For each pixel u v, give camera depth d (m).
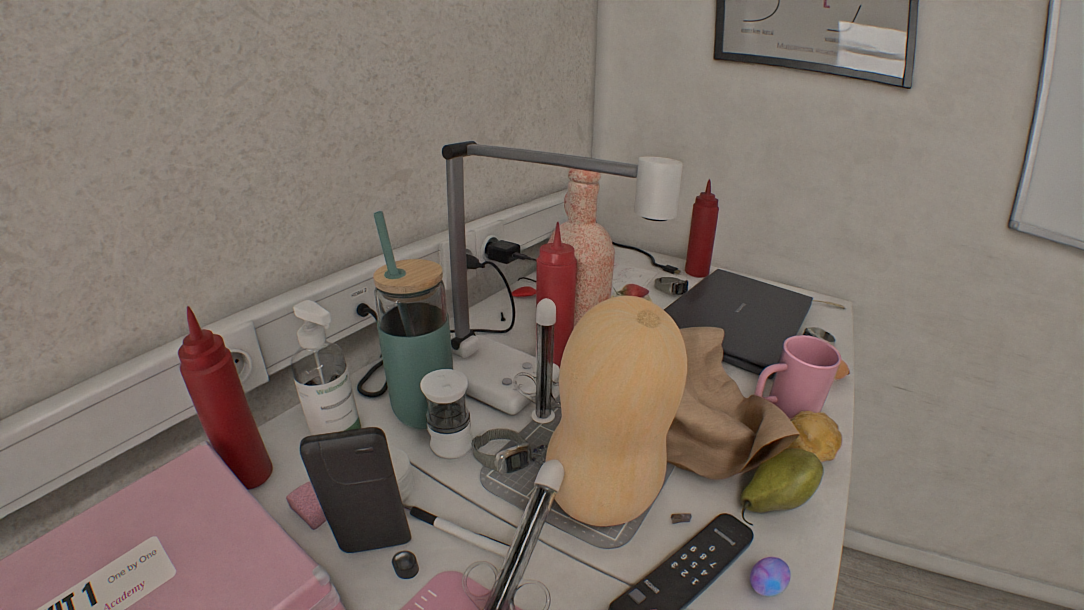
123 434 0.348
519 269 0.996
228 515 0.291
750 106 0.898
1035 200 0.594
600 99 1.083
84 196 0.307
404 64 0.607
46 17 0.228
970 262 0.722
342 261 0.611
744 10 0.822
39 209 0.270
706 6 0.866
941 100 0.666
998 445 0.757
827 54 0.763
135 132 0.336
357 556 0.360
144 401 0.368
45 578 0.189
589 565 0.372
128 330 0.371
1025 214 0.615
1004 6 0.525
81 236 0.312
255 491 0.410
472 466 0.480
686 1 0.885
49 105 0.256
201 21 0.357
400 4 0.566
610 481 0.355
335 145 0.553
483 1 0.695
